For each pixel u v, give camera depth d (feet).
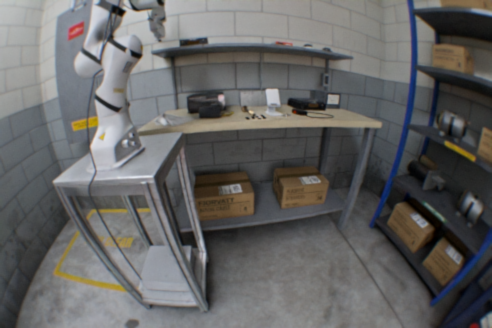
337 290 2.817
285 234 4.376
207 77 3.977
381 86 4.657
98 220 4.505
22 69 1.841
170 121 2.613
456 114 1.885
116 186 1.296
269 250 3.940
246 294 2.948
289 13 3.482
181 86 3.969
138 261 3.452
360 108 4.904
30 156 2.732
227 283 3.172
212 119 2.834
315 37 3.832
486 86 0.867
